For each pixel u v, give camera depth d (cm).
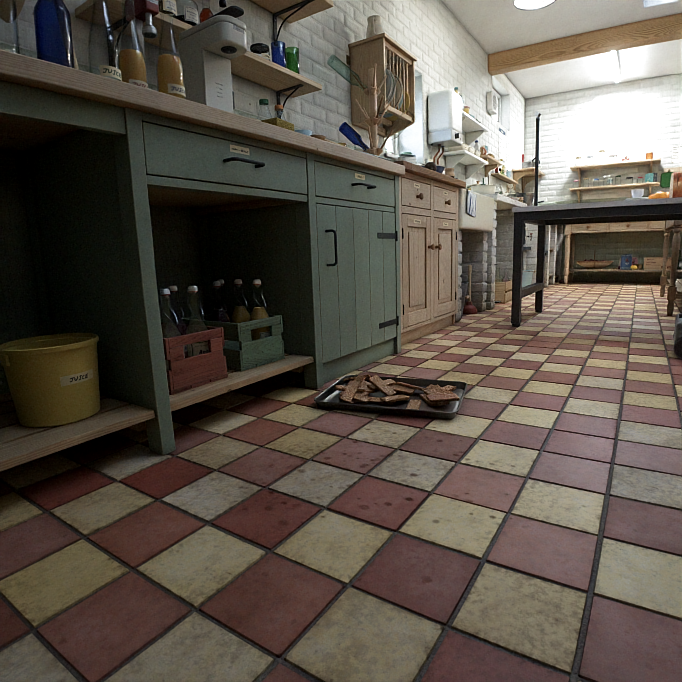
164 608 62.1
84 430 97.9
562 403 140.1
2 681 49.8
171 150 107.4
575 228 573.9
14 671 51.2
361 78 263.5
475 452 108.7
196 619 60.1
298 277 162.1
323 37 243.9
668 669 48.6
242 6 194.6
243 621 59.6
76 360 101.3
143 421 108.3
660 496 84.9
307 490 93.9
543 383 161.7
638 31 402.0
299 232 156.9
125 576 68.8
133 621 59.7
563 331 260.1
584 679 48.9
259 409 145.5
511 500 87.0
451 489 92.1
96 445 120.1
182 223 180.1
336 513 85.7
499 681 49.2
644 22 397.8
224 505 89.0
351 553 73.4
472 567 68.7
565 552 70.8
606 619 56.8
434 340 247.5
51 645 55.6
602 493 87.7
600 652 51.9
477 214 310.8
